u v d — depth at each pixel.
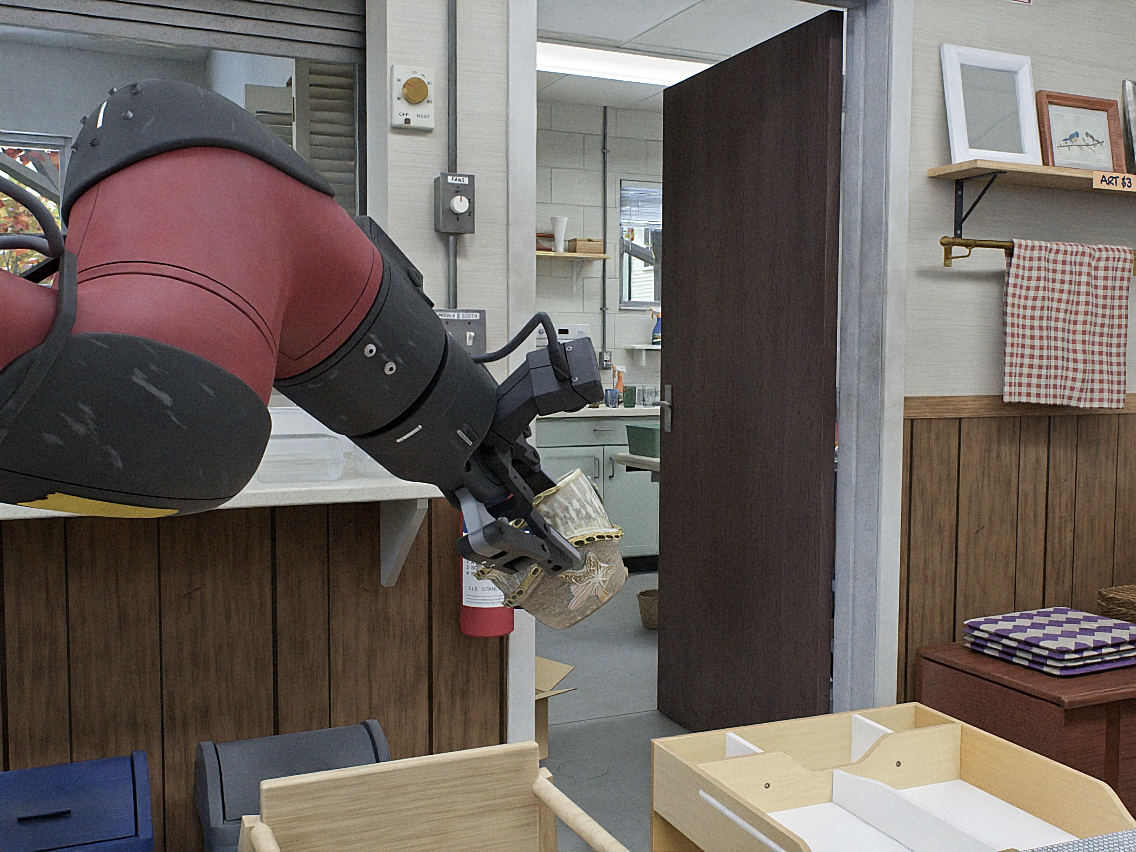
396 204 2.141
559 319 6.334
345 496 1.844
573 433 5.757
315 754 1.939
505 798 1.211
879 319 2.649
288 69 3.552
